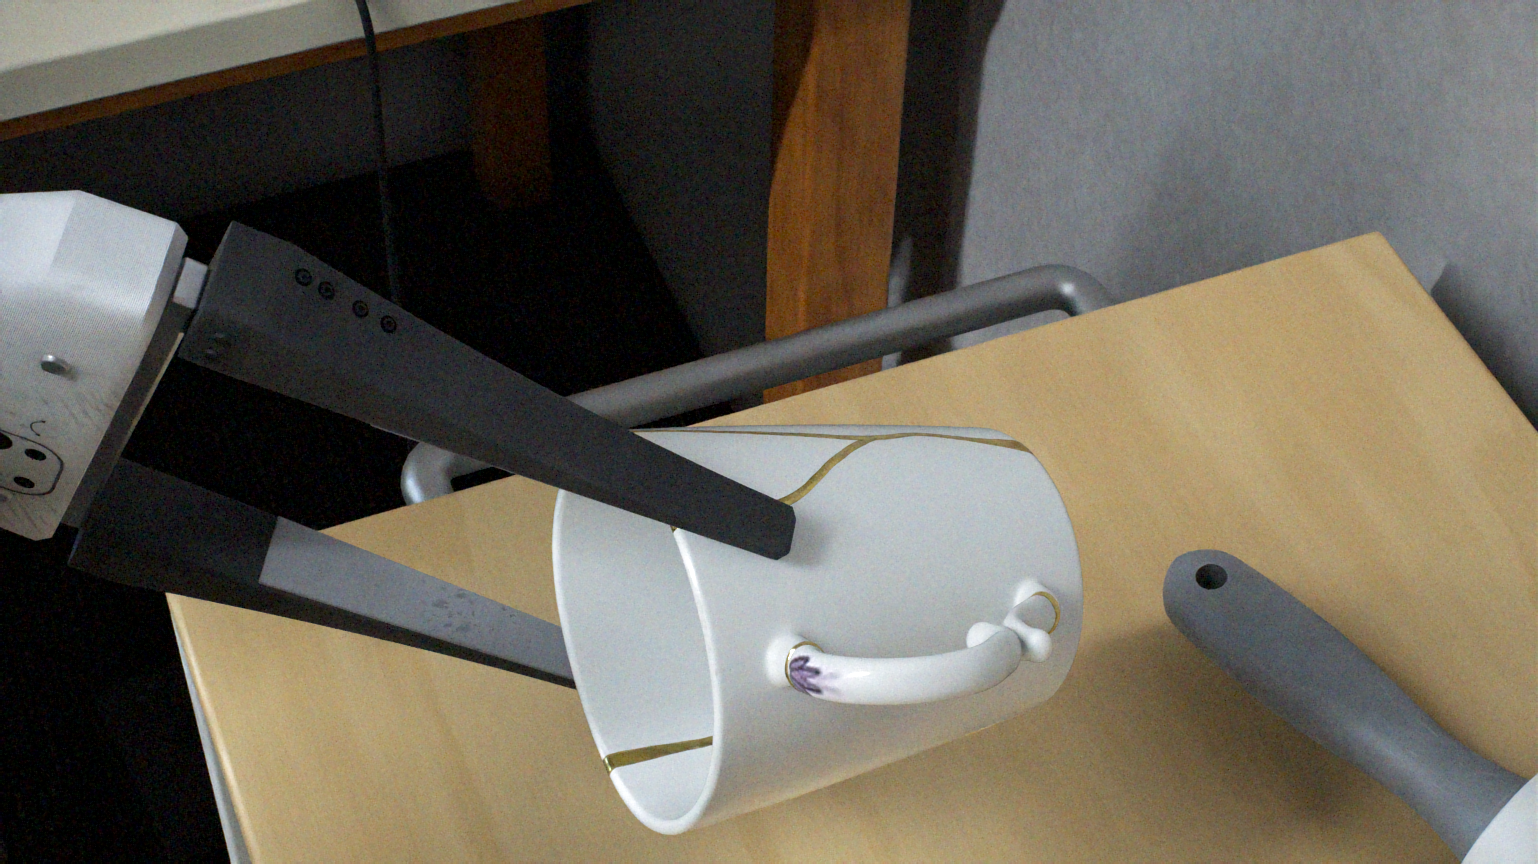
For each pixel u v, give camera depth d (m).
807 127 1.256
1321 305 0.870
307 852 0.722
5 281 0.493
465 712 0.754
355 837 0.725
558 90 2.089
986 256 1.360
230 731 0.747
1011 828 0.733
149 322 0.496
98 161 1.964
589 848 0.725
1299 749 0.753
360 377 0.503
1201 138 1.093
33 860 1.657
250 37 1.049
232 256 0.494
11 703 1.735
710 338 1.924
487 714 0.753
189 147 1.988
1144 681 0.767
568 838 0.727
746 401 1.878
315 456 1.881
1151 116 1.132
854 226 1.314
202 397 1.916
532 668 0.617
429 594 0.612
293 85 1.983
